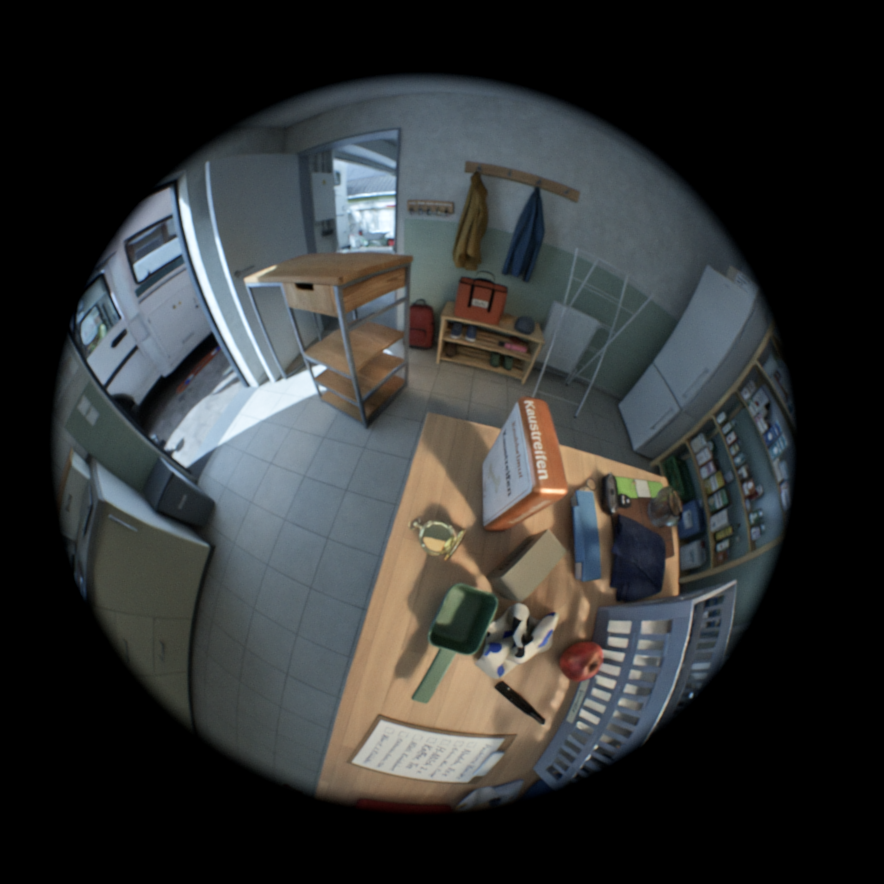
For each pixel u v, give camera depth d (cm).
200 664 40.7
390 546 31.4
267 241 92.5
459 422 44.8
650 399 129.0
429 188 87.0
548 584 28.2
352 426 148.1
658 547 26.2
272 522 108.2
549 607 26.0
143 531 38.9
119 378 71.2
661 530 31.3
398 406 159.5
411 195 93.6
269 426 144.6
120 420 42.3
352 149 79.4
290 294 82.4
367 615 25.4
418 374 179.7
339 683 63.1
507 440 27.0
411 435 146.6
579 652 17.3
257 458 129.6
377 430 147.3
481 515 34.8
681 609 8.8
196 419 144.8
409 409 158.5
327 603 88.5
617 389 180.6
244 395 161.4
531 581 22.8
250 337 127.0
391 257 84.1
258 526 105.5
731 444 52.4
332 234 165.1
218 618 67.6
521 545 30.6
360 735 12.2
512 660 19.6
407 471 132.6
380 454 137.7
